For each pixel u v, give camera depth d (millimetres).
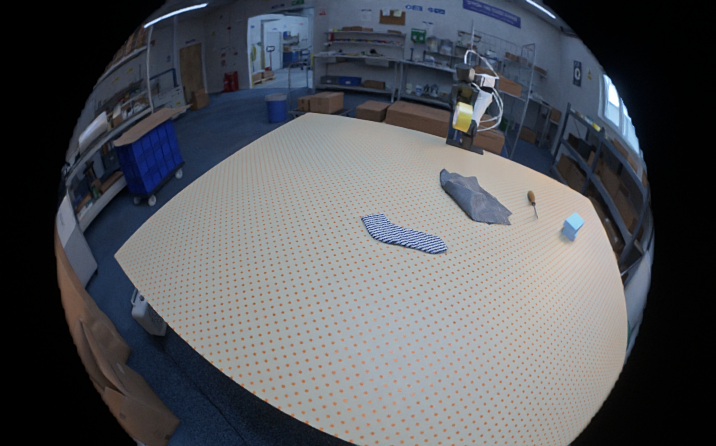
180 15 2813
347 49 4388
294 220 664
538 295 501
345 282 528
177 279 497
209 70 5678
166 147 1855
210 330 419
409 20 3498
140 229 612
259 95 4936
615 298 452
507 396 333
